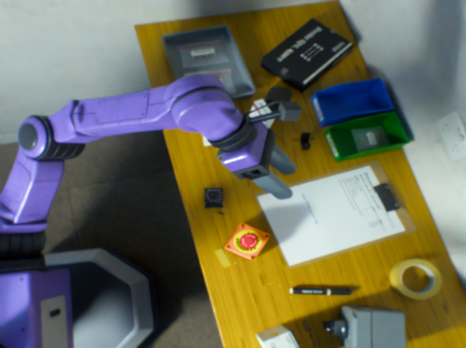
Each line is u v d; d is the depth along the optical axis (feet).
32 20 3.350
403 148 3.551
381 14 3.335
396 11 3.138
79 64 4.158
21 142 2.355
